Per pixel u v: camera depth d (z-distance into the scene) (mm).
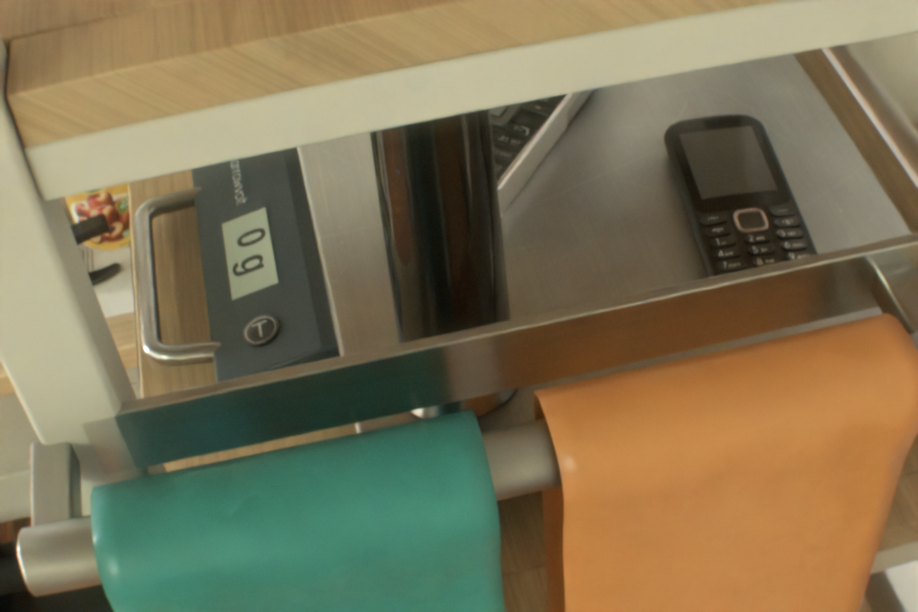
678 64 375
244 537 390
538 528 612
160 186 796
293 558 394
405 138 504
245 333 676
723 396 408
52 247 369
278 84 351
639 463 403
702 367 417
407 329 587
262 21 346
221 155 364
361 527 394
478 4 347
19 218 358
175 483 400
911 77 758
